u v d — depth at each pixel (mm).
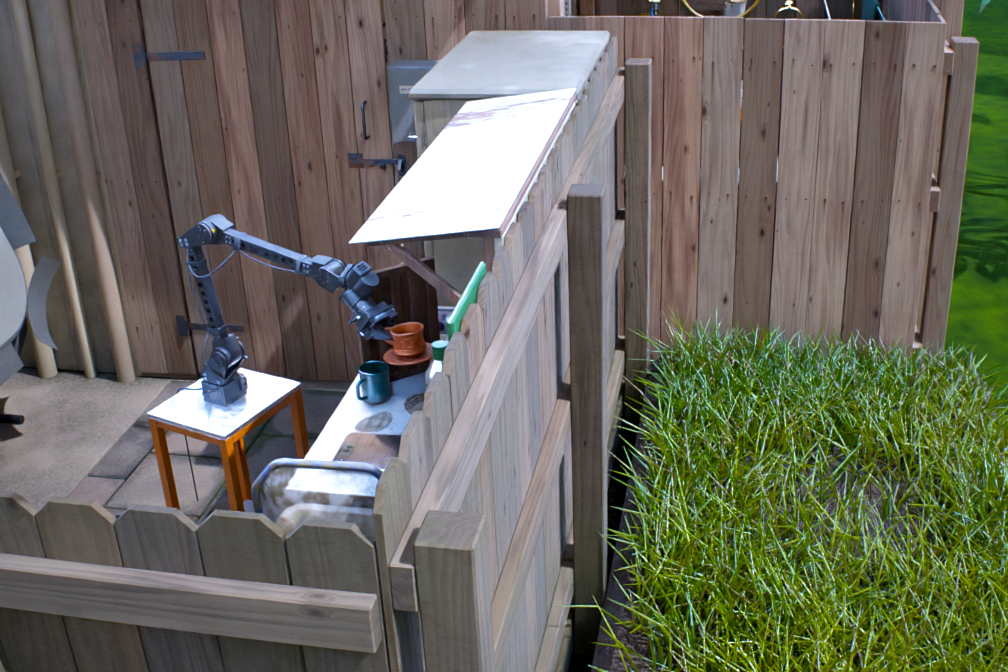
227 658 1858
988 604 3176
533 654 3083
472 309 2210
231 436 3385
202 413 3478
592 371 3185
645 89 4238
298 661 1830
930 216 4841
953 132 4287
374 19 4459
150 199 4981
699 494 3676
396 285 3292
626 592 3421
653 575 3295
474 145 3096
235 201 4908
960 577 3210
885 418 4143
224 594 1748
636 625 3204
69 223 5143
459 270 3841
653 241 4642
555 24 4342
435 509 1834
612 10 7728
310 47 4555
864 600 3121
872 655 3030
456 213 2610
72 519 1792
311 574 1746
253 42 4589
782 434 3936
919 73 4167
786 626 2908
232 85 4684
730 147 4419
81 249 5190
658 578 3473
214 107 4740
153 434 3521
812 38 4186
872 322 4614
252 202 4896
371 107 4617
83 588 1800
